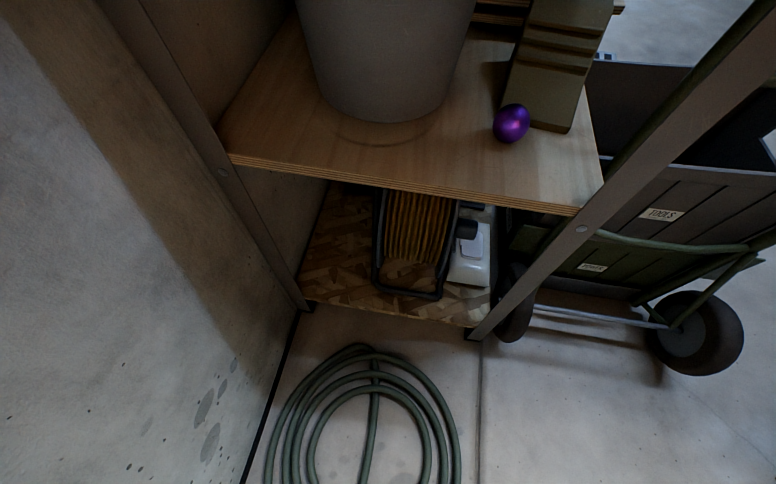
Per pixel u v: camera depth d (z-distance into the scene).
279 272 0.622
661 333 0.778
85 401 0.287
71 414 0.278
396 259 0.789
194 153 0.362
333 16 0.297
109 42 0.260
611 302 0.869
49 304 0.245
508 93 0.404
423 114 0.402
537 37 0.393
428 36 0.310
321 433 0.684
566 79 0.399
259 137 0.374
